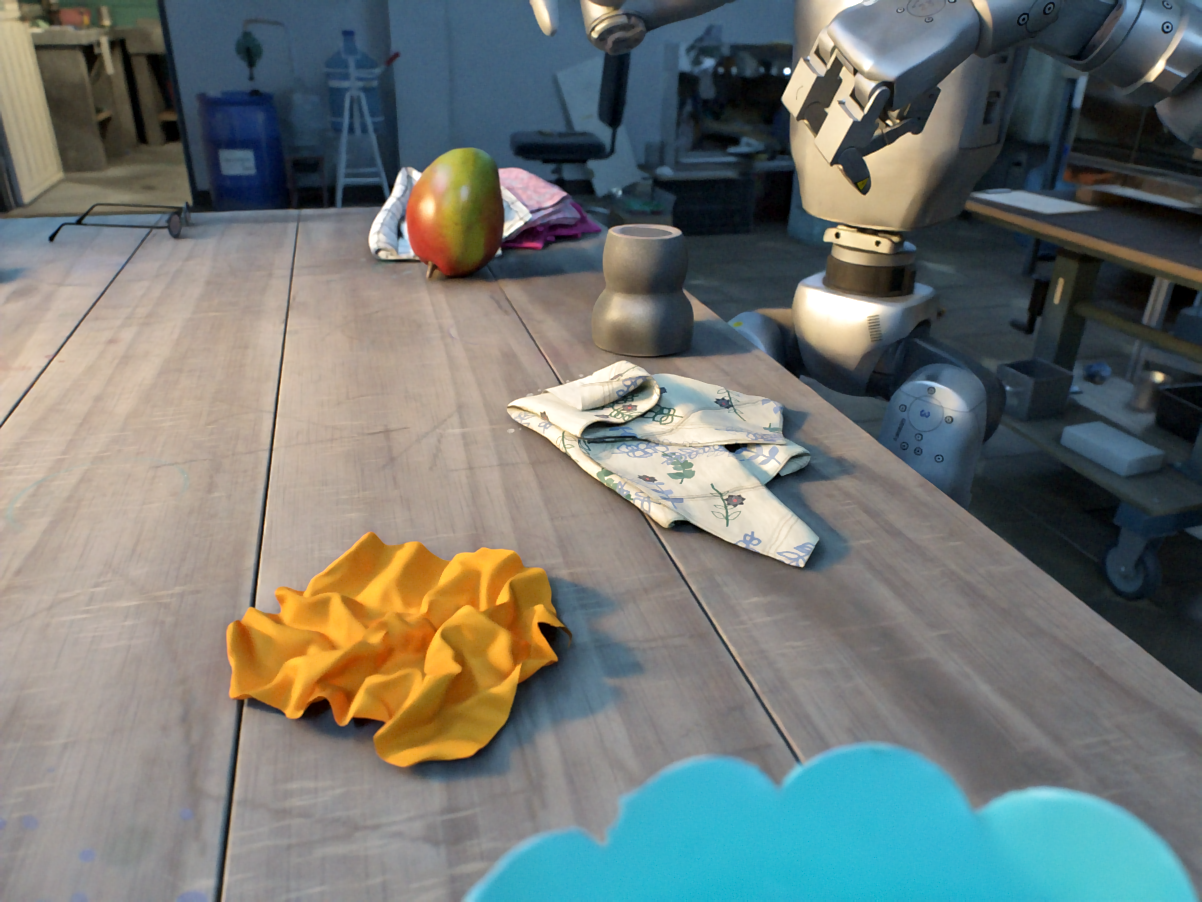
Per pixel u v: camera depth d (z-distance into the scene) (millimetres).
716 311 3396
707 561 476
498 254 1045
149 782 334
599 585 454
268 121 4509
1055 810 179
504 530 500
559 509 522
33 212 4755
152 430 609
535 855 165
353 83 4490
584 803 329
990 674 398
